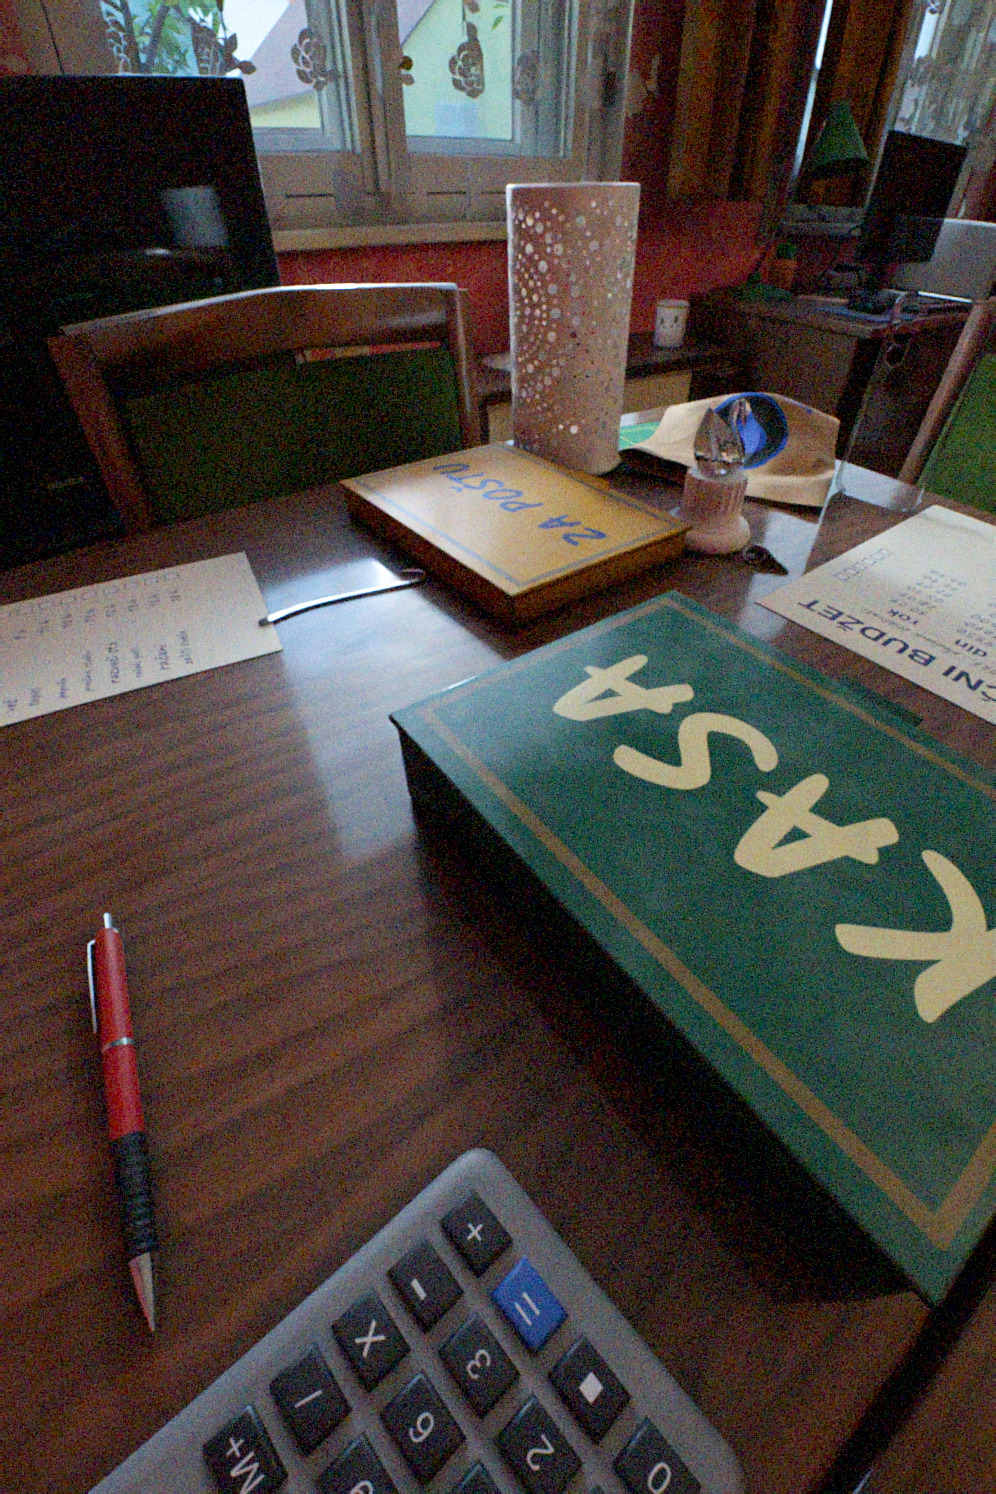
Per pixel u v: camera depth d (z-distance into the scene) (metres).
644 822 0.218
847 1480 0.138
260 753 0.311
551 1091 0.200
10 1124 0.188
